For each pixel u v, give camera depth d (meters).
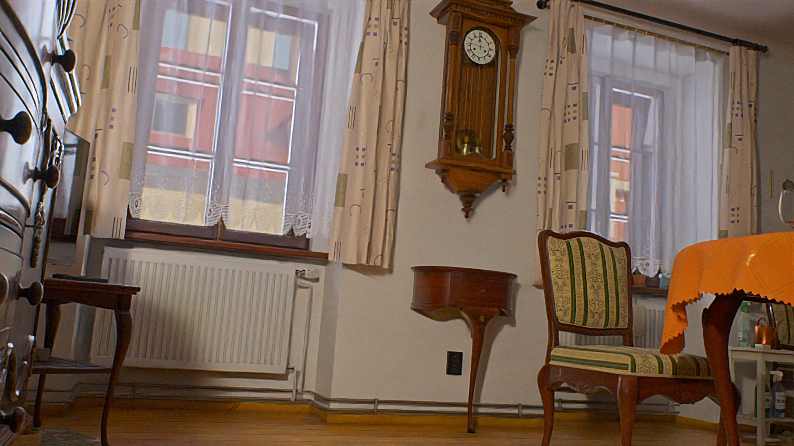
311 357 3.666
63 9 1.199
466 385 3.616
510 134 3.641
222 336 3.394
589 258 2.748
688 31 4.232
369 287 3.484
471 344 3.649
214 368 3.365
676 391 2.264
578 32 3.904
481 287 3.424
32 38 0.915
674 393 2.260
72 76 1.698
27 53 0.920
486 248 3.737
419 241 3.604
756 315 4.358
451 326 3.619
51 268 2.989
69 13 1.283
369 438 2.969
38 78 1.025
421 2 3.751
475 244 3.716
